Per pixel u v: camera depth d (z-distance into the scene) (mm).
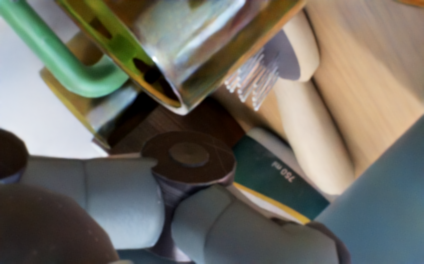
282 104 478
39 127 771
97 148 768
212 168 140
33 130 769
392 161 316
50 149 784
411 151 313
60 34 751
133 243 140
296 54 416
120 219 136
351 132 503
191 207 136
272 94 578
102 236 94
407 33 339
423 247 288
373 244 294
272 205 630
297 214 624
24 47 739
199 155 142
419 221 293
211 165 141
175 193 137
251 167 649
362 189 315
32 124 767
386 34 356
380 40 365
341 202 319
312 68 431
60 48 569
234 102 690
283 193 632
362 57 397
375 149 492
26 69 746
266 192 636
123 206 136
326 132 496
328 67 446
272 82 463
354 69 418
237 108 699
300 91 468
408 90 384
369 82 415
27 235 88
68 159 136
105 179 136
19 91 750
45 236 88
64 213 92
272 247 129
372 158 510
